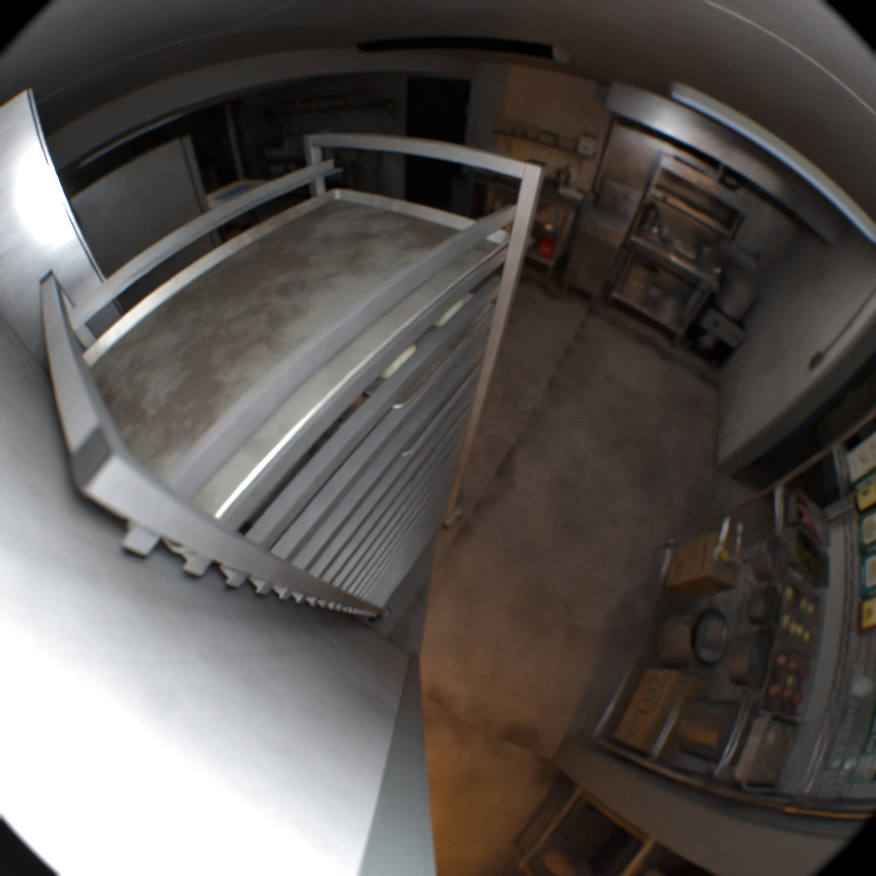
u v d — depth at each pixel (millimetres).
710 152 1302
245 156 3761
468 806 1025
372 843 106
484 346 688
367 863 84
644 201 2512
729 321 2320
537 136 2593
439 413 680
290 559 385
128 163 714
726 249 2275
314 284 448
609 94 1413
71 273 297
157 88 649
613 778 738
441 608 1620
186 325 399
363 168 3625
